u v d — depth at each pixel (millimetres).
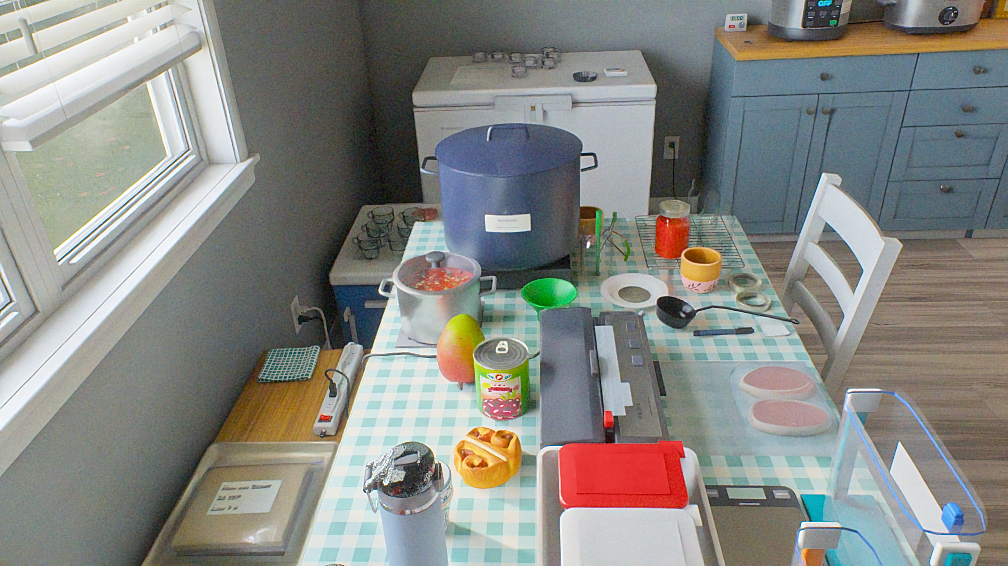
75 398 1345
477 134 1797
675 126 3632
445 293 1532
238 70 2069
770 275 3267
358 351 2062
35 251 1355
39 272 1364
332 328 2900
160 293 1636
